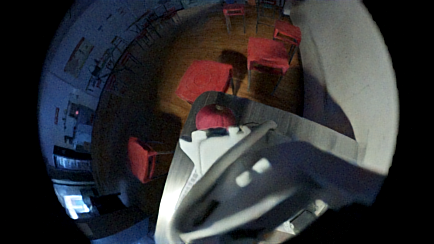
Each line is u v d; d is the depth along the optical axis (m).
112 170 1.173
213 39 1.392
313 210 0.094
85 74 1.274
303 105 0.793
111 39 1.742
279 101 0.944
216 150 0.059
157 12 2.575
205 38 1.441
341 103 0.274
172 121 1.126
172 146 1.045
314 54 0.587
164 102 1.227
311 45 0.620
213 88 0.592
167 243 0.137
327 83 0.422
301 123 0.202
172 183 0.225
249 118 0.236
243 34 1.314
